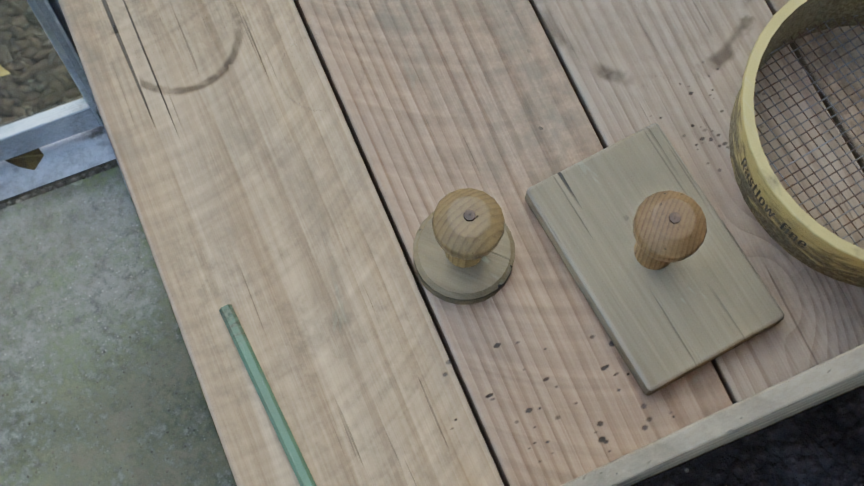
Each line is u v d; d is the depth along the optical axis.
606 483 0.593
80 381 1.581
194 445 1.557
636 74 0.790
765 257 0.751
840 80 0.791
